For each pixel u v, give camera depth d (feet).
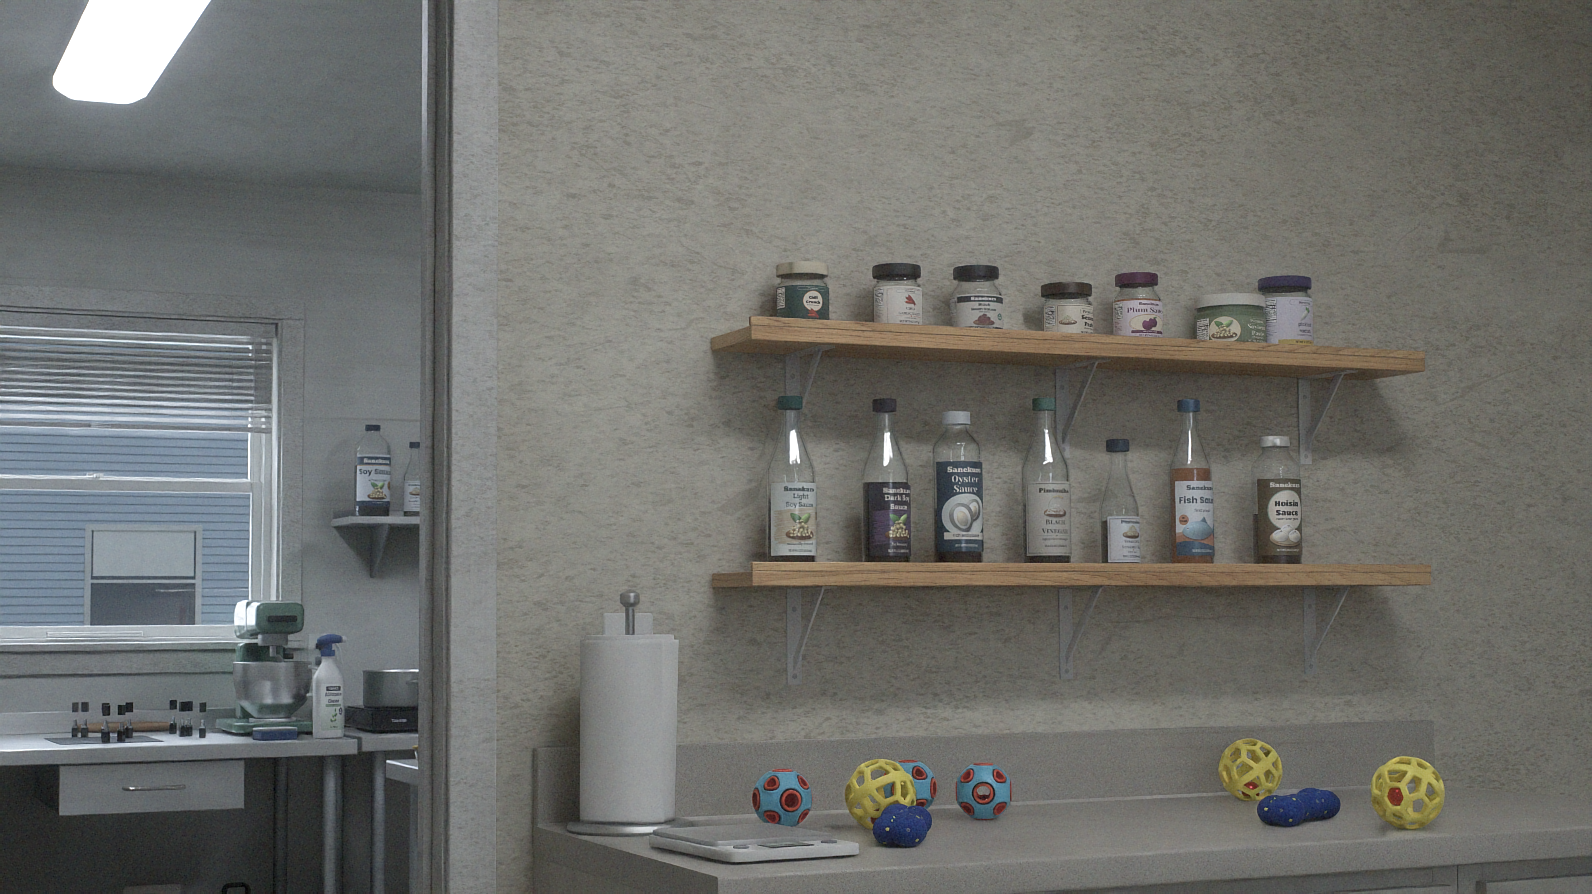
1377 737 11.213
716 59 10.067
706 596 9.863
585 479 9.672
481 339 9.472
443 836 9.307
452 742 9.297
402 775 15.693
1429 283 11.636
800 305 9.814
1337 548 11.276
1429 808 8.948
